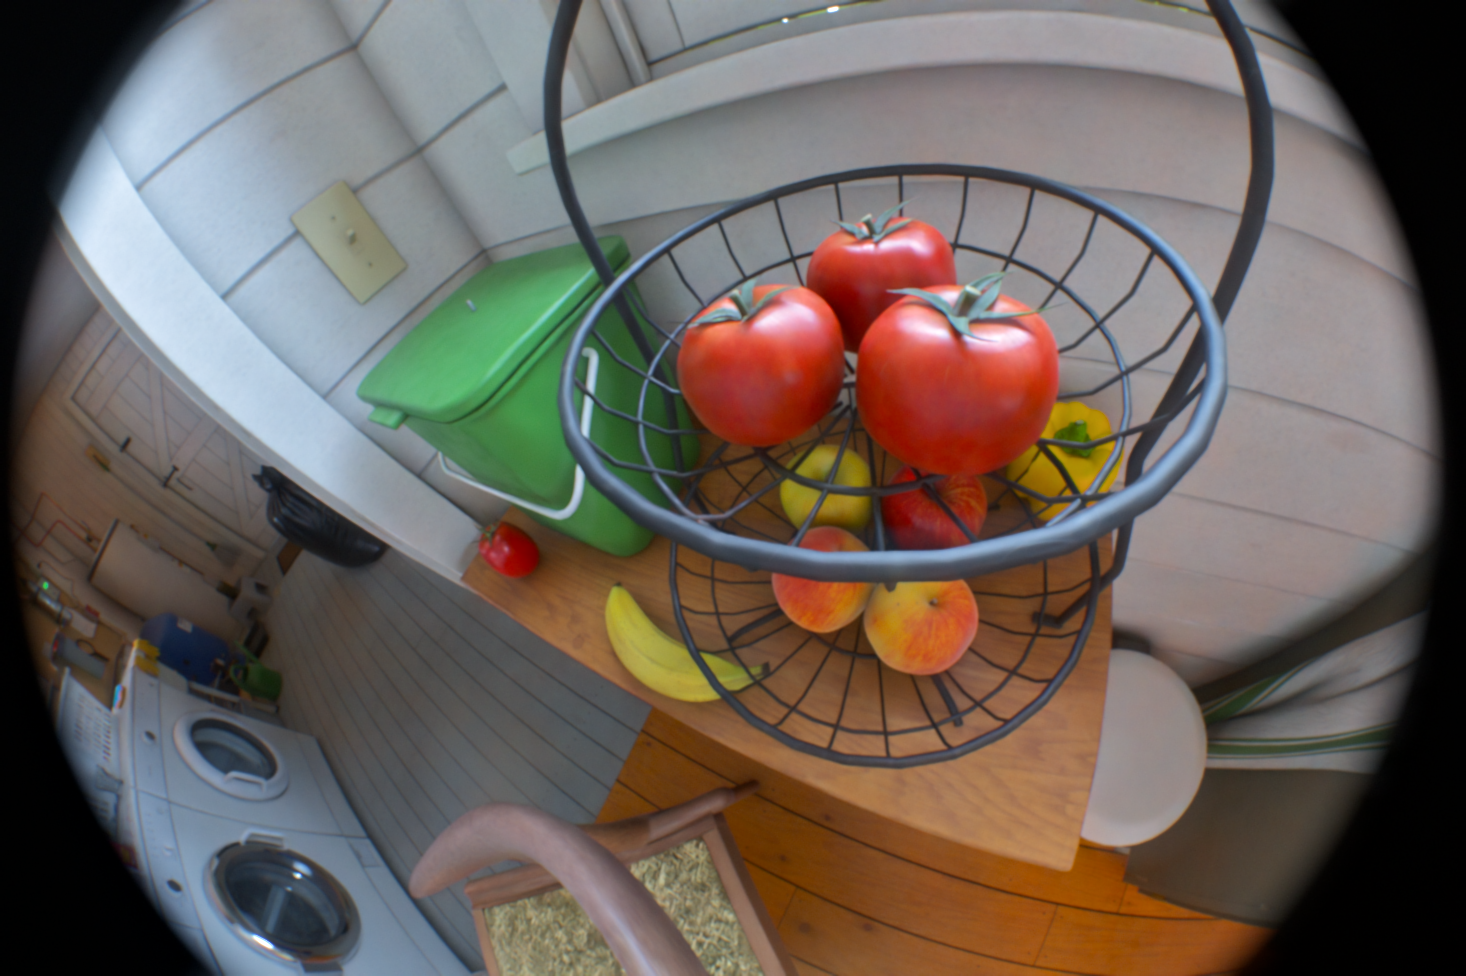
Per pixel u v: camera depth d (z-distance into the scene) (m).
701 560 0.387
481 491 0.530
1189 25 0.096
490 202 0.391
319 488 0.352
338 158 0.290
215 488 2.175
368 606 1.786
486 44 0.225
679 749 1.055
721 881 0.475
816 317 0.134
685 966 0.203
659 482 0.143
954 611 0.221
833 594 0.249
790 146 0.235
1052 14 0.102
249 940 0.315
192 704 0.868
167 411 1.775
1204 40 0.069
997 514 0.325
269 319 0.281
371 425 0.392
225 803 0.652
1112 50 0.099
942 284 0.145
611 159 0.289
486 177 0.363
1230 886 0.233
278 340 0.293
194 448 1.993
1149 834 0.336
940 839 0.753
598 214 0.340
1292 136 0.077
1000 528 0.317
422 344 0.300
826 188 0.249
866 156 0.221
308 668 1.658
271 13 0.160
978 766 0.226
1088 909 0.531
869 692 0.278
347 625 1.753
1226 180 0.122
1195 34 0.070
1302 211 0.099
